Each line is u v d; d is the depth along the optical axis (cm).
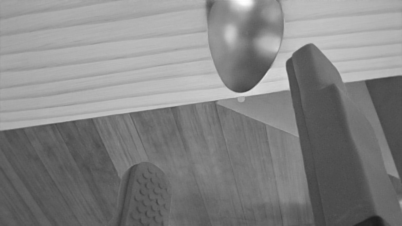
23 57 27.8
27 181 150.2
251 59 25.0
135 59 27.1
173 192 145.4
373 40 24.7
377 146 11.3
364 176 8.9
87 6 25.2
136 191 16.5
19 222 166.3
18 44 27.2
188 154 134.3
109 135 132.7
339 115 10.5
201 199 146.2
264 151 130.6
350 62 25.7
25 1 25.3
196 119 125.7
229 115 123.7
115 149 136.0
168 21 25.3
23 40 27.0
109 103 29.4
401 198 42.9
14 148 140.7
